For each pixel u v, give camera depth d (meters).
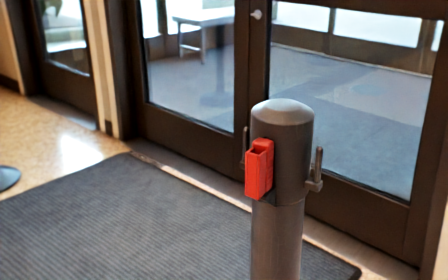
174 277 1.577
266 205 0.471
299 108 0.448
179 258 1.667
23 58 3.157
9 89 3.388
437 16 1.372
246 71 1.948
